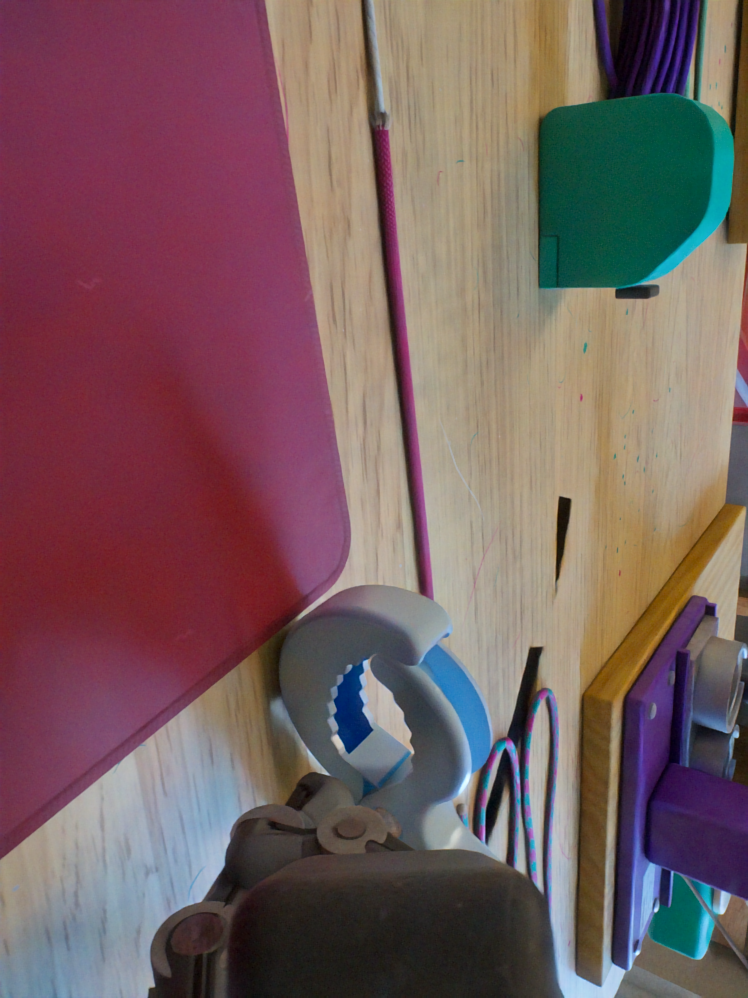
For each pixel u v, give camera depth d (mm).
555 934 450
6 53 126
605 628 448
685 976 2115
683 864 460
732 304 607
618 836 464
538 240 305
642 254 284
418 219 235
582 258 297
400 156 223
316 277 200
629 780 446
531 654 359
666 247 279
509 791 360
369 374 225
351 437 222
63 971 164
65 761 154
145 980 184
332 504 214
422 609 182
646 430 461
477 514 294
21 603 142
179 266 160
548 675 381
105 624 157
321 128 194
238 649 191
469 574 295
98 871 168
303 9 183
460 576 289
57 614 148
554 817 419
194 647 179
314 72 189
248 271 177
